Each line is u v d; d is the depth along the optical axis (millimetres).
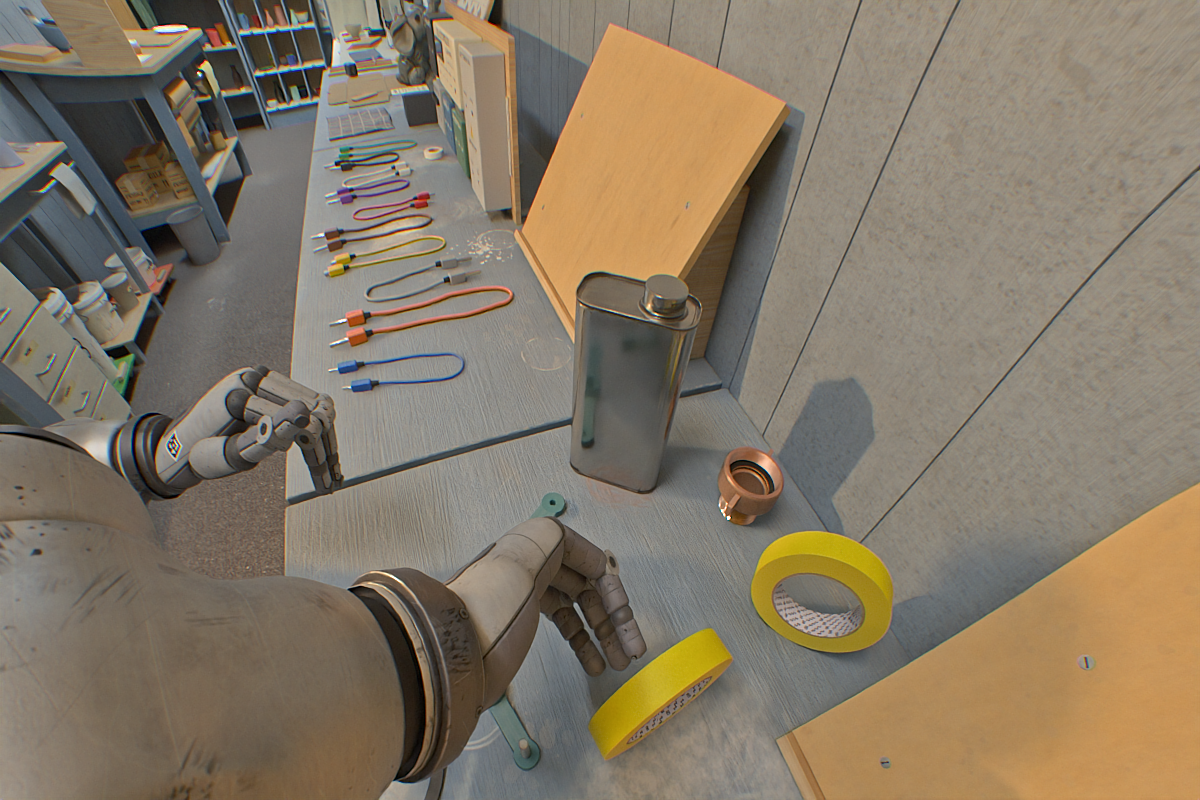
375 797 107
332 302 658
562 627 285
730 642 414
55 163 1541
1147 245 189
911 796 283
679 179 455
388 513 464
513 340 619
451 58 722
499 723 361
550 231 676
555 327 639
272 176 3220
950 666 267
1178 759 180
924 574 380
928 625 387
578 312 355
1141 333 199
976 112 237
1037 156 217
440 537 453
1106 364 216
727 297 541
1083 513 246
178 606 76
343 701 93
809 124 354
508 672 153
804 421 477
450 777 346
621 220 535
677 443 535
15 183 1334
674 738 369
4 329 1150
